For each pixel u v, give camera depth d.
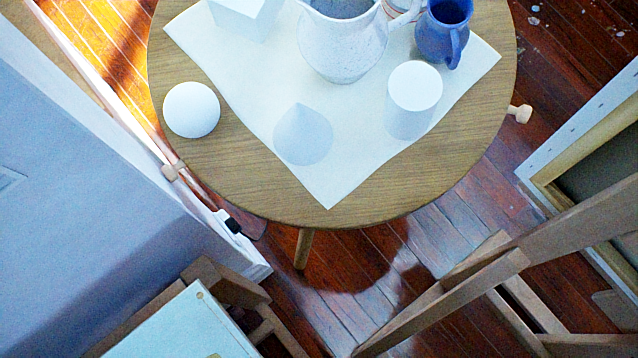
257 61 0.922
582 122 0.634
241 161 0.890
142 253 0.862
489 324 1.596
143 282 0.983
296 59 0.920
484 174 1.683
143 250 0.854
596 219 0.624
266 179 0.882
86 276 0.784
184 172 1.728
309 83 0.910
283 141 0.848
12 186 0.495
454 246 1.645
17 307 0.712
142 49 1.818
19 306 0.714
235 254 1.274
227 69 0.921
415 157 0.878
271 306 1.635
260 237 1.642
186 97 0.823
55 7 1.864
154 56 0.934
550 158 0.747
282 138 0.846
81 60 1.437
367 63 0.813
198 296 0.702
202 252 1.080
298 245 1.560
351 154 0.883
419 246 1.650
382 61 0.912
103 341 0.907
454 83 0.898
